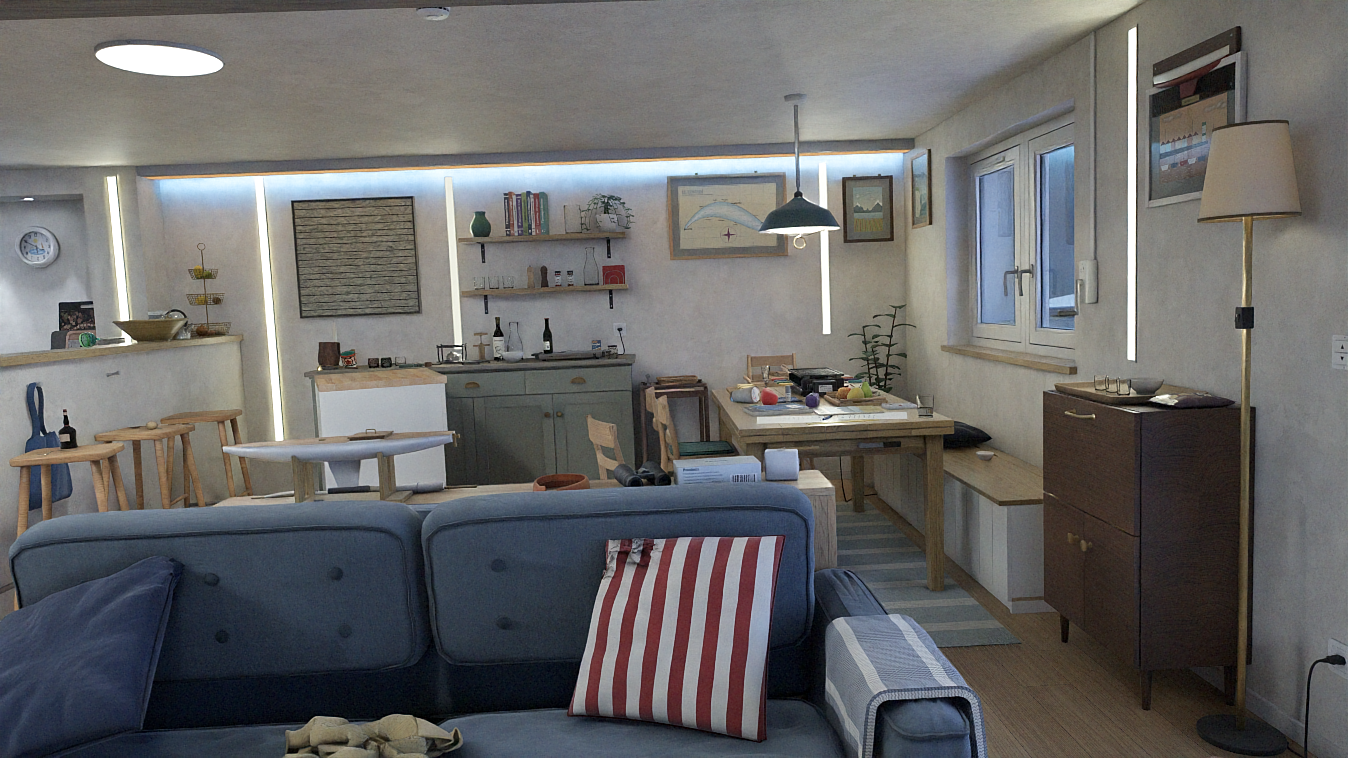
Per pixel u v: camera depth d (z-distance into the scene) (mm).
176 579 1942
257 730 1916
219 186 5965
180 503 5208
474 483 5748
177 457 5196
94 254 5703
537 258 6077
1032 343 4517
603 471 4070
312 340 6072
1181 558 2680
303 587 1996
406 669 2177
